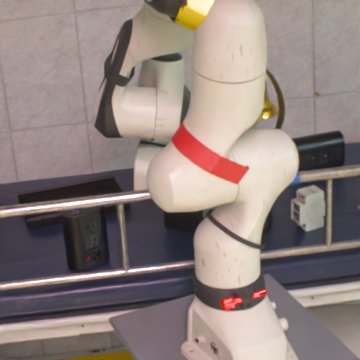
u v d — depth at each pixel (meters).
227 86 1.319
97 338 2.708
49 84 2.367
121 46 1.543
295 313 1.661
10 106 2.391
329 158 2.169
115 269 1.783
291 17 2.300
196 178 1.402
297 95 2.392
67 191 2.228
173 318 1.699
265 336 1.490
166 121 1.649
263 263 1.850
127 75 1.590
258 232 1.484
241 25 1.270
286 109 2.409
